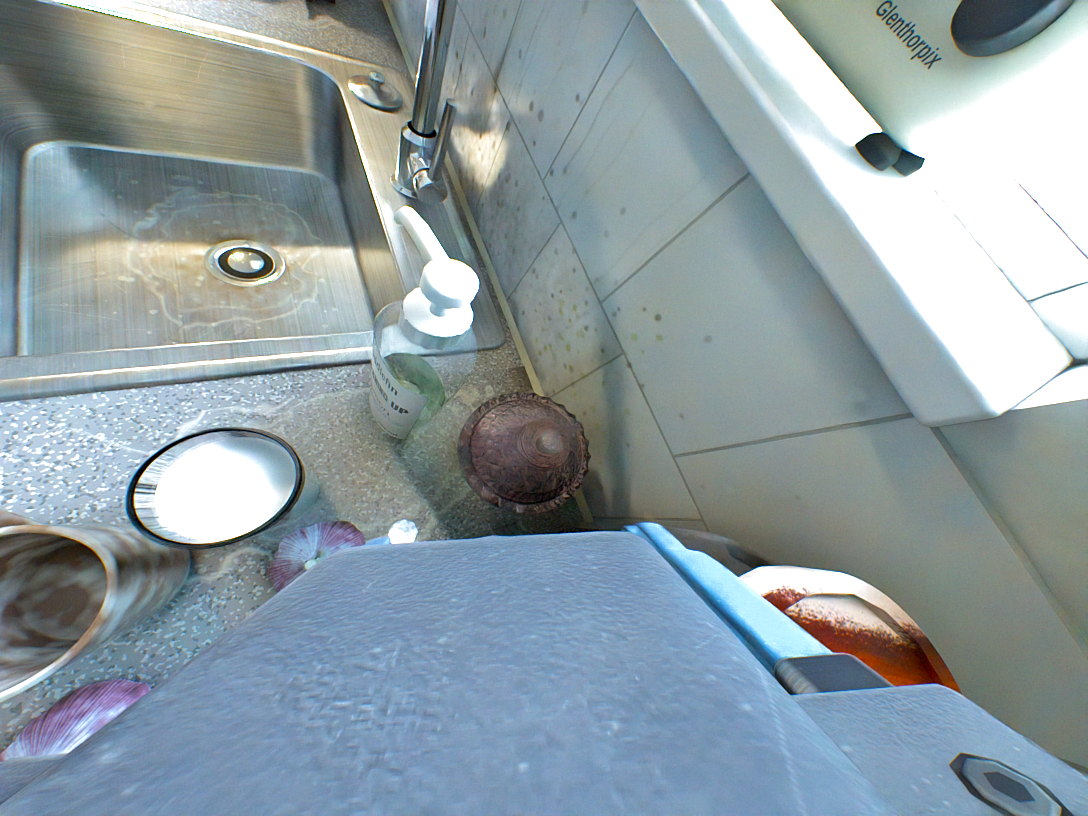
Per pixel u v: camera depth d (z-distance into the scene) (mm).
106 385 266
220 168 549
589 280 304
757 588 119
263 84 483
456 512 329
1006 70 137
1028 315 189
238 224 525
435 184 390
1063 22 125
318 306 524
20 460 237
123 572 175
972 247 201
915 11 149
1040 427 127
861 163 177
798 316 177
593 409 335
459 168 482
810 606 121
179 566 230
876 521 167
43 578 217
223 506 178
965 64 143
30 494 233
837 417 172
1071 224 200
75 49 404
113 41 407
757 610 54
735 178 190
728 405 218
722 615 54
